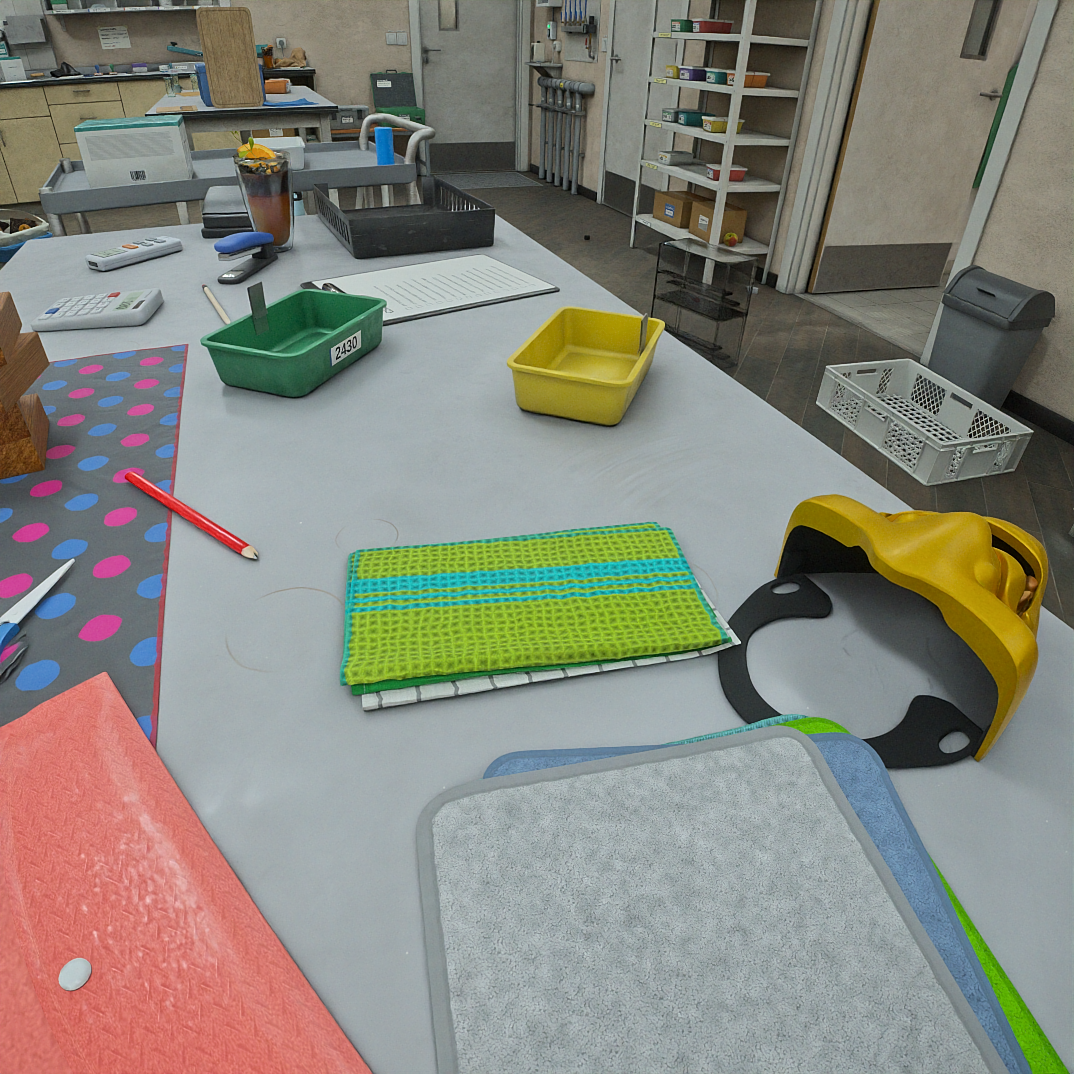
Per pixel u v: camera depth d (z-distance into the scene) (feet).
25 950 0.873
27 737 1.155
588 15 16.283
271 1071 0.782
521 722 1.261
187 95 11.317
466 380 2.443
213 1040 0.805
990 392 8.064
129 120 4.475
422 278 3.359
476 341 2.744
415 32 18.329
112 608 1.458
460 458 2.009
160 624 1.425
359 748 1.203
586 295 3.258
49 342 2.669
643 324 2.195
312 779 1.149
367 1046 0.838
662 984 0.886
